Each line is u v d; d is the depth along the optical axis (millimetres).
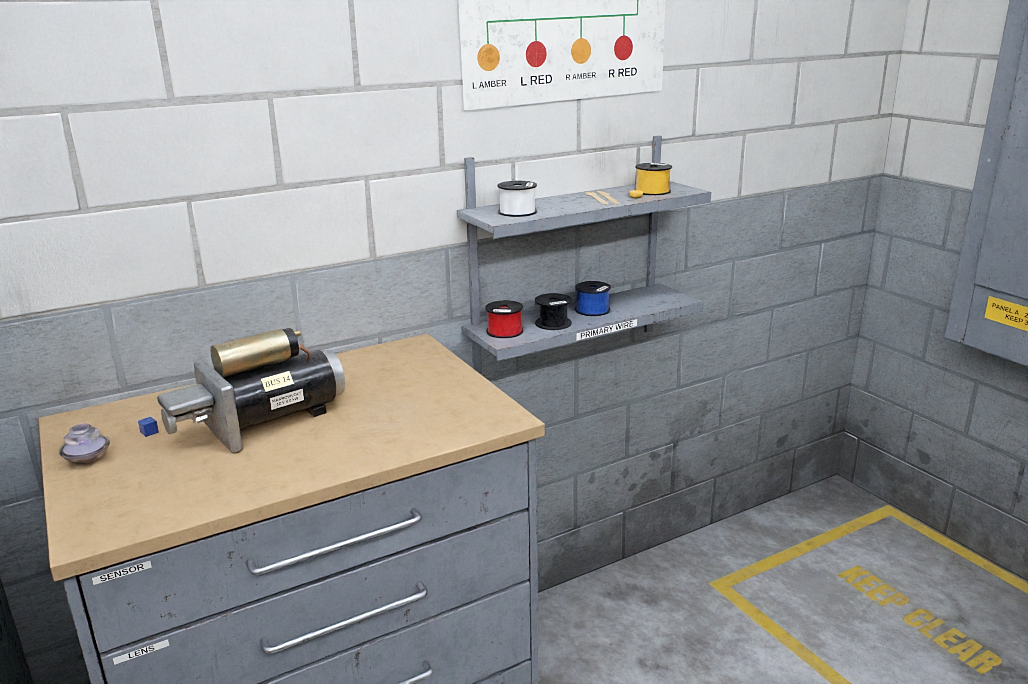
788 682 2379
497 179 2175
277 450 1650
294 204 1930
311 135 1899
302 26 1813
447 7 1960
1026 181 2338
